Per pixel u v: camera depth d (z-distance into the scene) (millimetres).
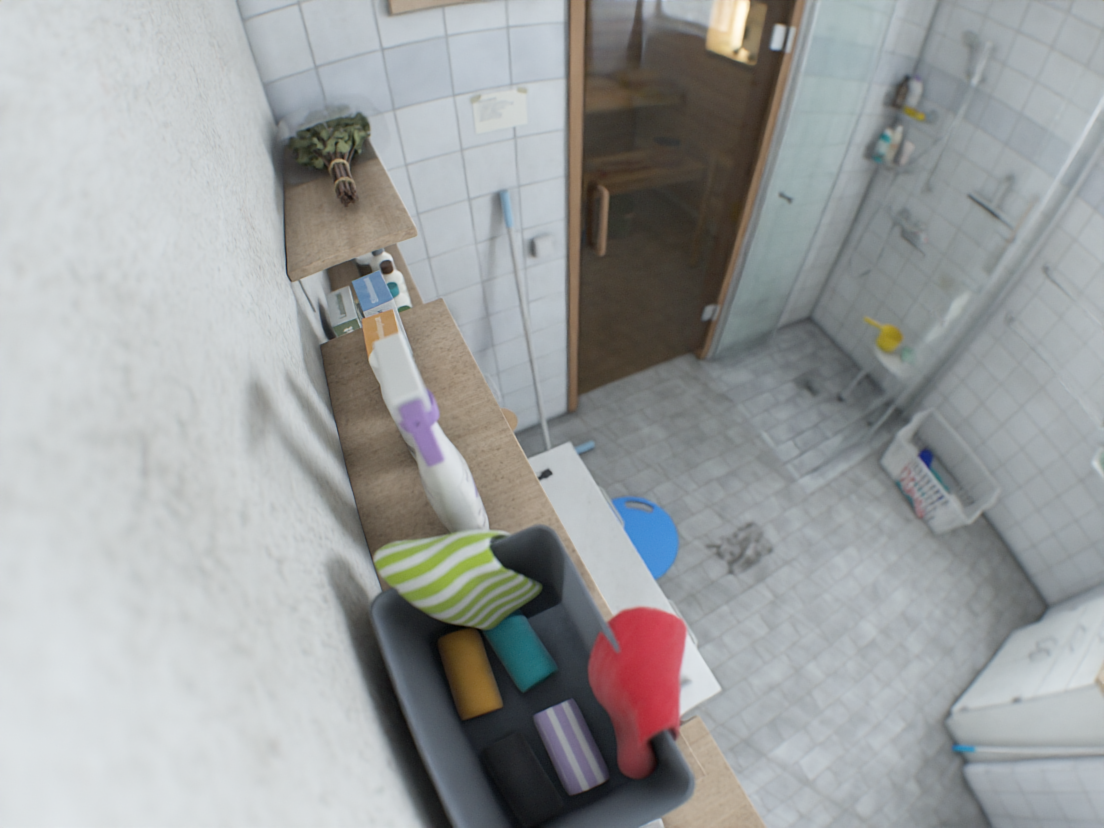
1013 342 1572
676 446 2222
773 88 1281
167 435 165
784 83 1260
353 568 379
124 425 134
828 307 2572
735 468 2160
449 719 342
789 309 2562
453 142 1044
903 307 2082
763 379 2461
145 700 94
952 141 1418
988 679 1403
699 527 1998
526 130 1105
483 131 1053
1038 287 1362
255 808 113
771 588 1844
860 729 1504
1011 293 1494
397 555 313
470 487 399
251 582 195
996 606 1733
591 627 343
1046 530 1652
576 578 320
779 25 1068
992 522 1966
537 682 372
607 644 302
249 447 257
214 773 105
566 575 351
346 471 509
